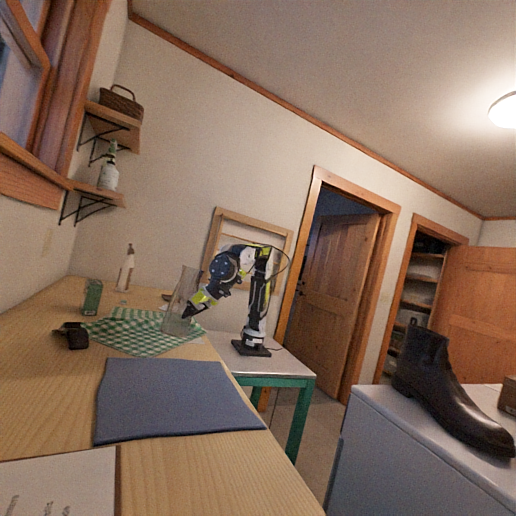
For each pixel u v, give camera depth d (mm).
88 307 914
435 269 3778
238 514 338
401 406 620
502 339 2656
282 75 1719
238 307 2001
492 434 493
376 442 592
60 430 404
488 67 1326
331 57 1489
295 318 3419
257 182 1959
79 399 483
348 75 1589
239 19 1387
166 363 695
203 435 466
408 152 2279
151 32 1560
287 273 2162
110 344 732
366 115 1920
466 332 2952
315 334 3094
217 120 1782
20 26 677
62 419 427
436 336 655
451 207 3053
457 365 2961
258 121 1911
